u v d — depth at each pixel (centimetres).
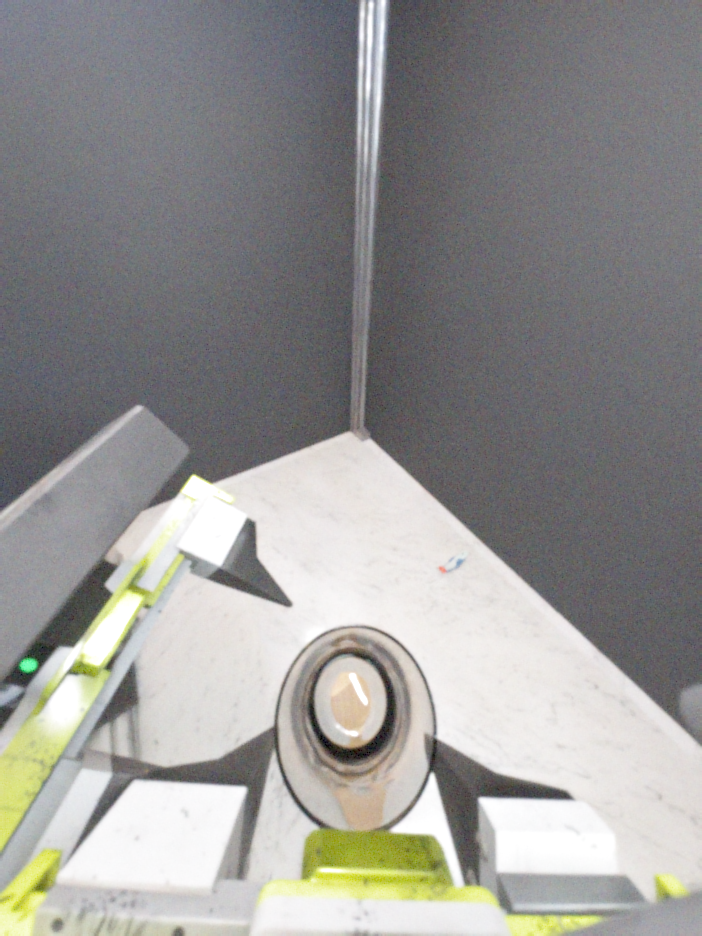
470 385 46.1
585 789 33.6
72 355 40.9
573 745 36.4
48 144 29.7
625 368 29.3
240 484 68.1
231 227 42.0
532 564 48.7
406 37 34.7
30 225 32.2
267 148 39.0
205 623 46.5
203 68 32.1
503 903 7.8
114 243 36.6
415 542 57.4
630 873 29.2
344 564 54.0
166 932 6.1
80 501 8.7
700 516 28.5
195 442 59.3
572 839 8.5
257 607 48.3
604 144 24.8
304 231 47.3
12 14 24.7
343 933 5.4
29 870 7.4
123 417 10.4
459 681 41.2
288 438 72.2
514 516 48.3
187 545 16.5
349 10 35.2
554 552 44.3
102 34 27.6
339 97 39.7
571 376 33.7
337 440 80.4
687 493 28.7
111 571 14.2
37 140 29.2
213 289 45.3
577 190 27.3
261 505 63.7
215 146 36.3
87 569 8.5
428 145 37.5
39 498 8.0
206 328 48.1
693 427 26.7
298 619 47.0
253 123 36.8
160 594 16.0
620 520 34.8
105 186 33.5
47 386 41.4
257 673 41.8
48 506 8.1
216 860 7.2
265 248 45.8
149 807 8.5
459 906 5.9
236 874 8.8
